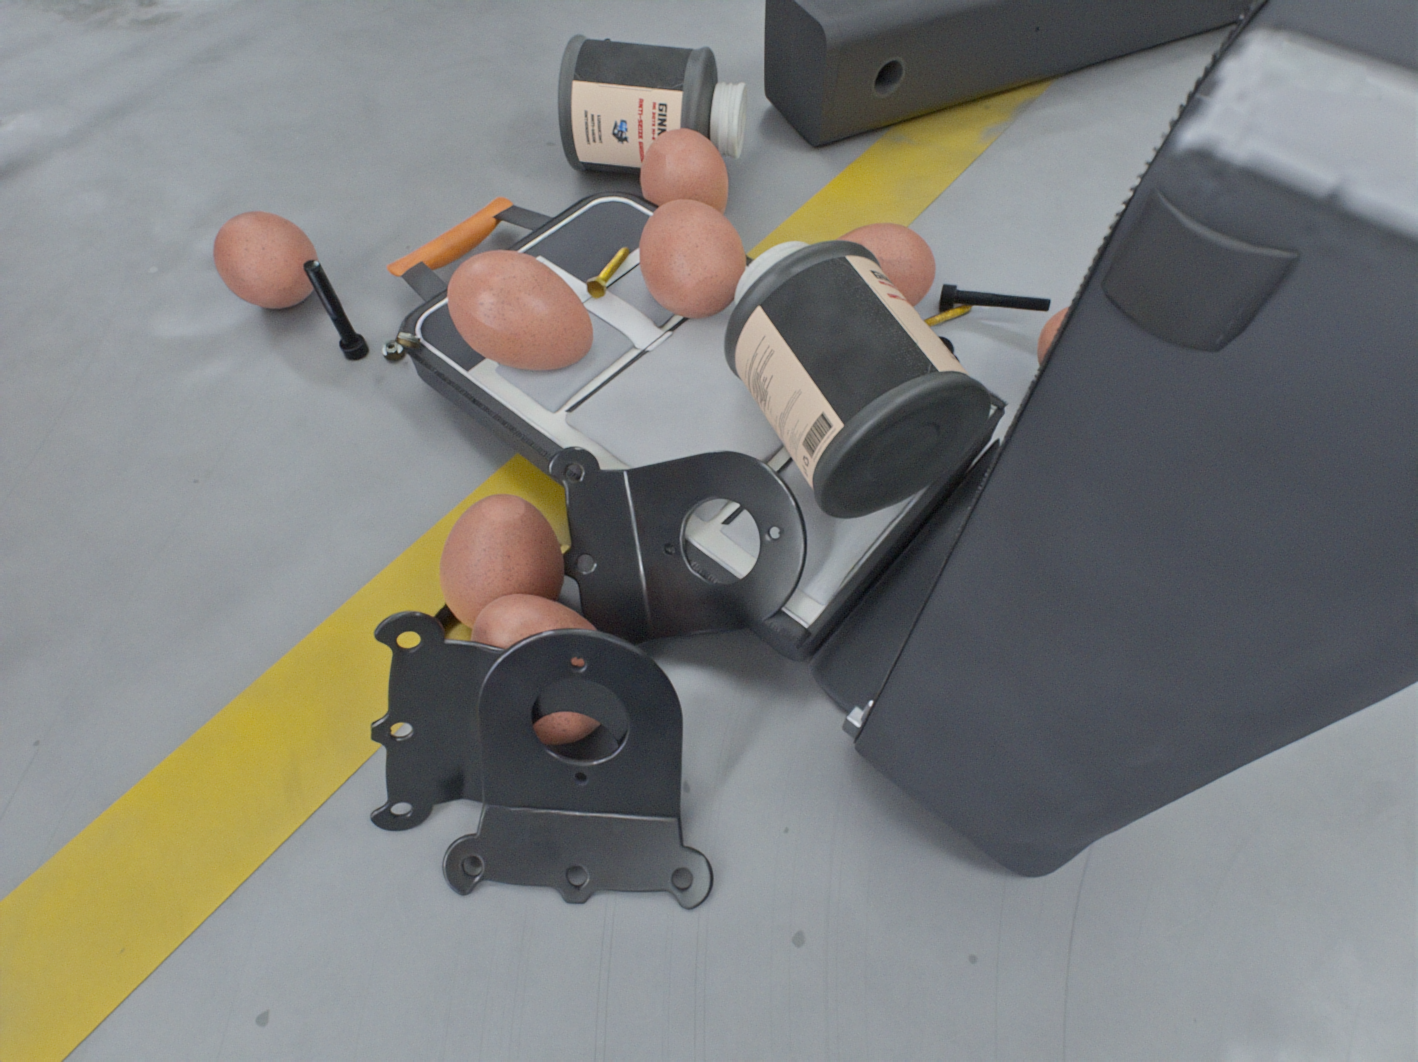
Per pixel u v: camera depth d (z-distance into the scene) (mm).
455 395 454
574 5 758
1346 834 359
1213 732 196
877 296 351
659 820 341
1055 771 246
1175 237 118
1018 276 558
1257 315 121
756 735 381
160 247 565
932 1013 320
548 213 590
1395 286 110
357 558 431
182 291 541
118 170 613
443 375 445
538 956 330
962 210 597
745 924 337
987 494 191
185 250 564
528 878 339
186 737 377
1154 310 127
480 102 668
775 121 657
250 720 381
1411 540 125
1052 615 195
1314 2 113
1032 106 673
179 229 576
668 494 383
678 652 403
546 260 496
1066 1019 320
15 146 628
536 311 402
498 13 748
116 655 399
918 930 336
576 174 616
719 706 388
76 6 747
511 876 340
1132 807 250
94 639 404
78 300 535
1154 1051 314
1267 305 120
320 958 329
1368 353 115
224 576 424
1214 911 341
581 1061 311
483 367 448
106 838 352
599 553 393
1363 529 129
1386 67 108
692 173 511
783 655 383
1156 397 139
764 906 341
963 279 556
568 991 323
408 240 572
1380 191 109
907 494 391
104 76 683
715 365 440
